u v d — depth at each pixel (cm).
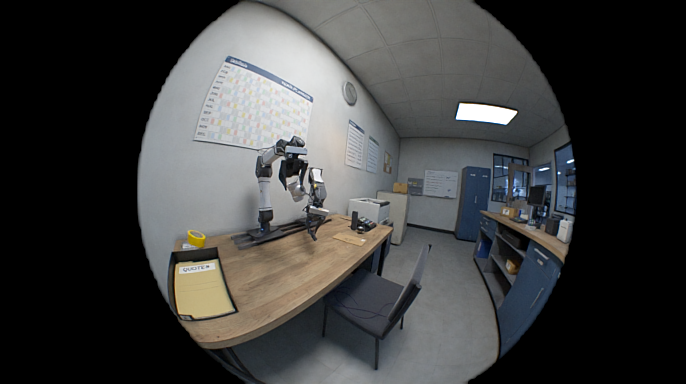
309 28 72.7
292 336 56.8
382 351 52.7
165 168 21.7
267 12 30.4
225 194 58.7
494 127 184.9
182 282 12.0
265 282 35.4
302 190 52.7
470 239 244.0
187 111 27.2
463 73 101.5
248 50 43.5
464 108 167.8
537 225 50.0
